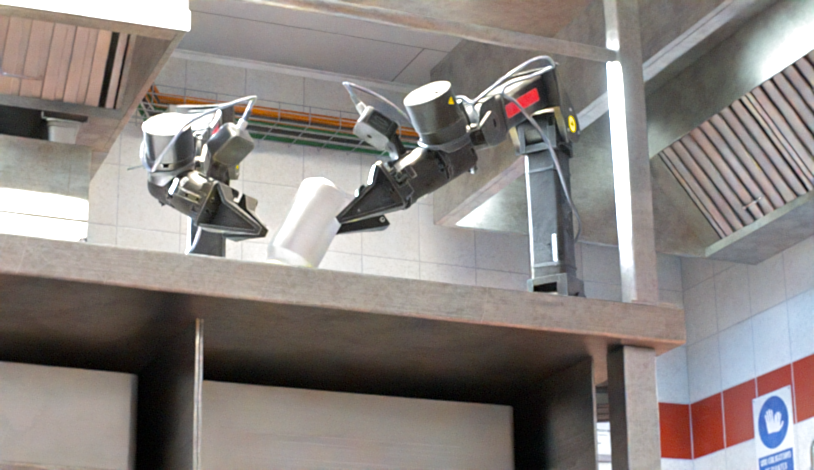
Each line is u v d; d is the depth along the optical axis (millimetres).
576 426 1768
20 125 4050
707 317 5484
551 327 1655
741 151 4795
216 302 1544
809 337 4927
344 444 1768
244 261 1546
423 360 1762
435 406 1825
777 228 4894
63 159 3883
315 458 1750
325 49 5177
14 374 1648
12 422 1632
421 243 5306
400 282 1603
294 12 4924
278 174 5180
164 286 1506
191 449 1558
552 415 1824
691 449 5470
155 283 1503
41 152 3866
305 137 5139
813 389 4875
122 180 4966
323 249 1962
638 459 1677
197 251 2371
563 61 4143
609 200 5071
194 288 1517
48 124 3988
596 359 1771
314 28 5032
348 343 1691
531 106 2242
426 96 2015
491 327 1640
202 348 1587
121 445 1670
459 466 1814
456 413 1832
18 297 1522
